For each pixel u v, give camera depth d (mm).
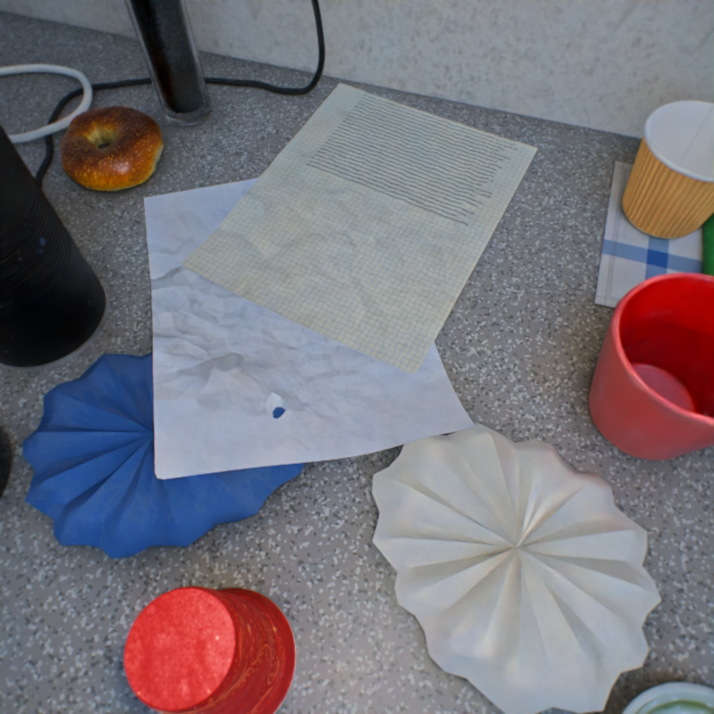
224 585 375
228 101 608
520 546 358
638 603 350
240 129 587
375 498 388
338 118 593
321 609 368
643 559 370
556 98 574
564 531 367
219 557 383
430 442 390
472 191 542
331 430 404
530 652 320
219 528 393
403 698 344
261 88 618
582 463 414
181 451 373
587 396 439
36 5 673
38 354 435
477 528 361
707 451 417
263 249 508
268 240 513
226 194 542
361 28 576
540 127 586
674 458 415
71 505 377
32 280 386
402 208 531
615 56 524
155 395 392
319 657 354
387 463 414
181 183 550
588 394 440
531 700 321
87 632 362
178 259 504
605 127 584
